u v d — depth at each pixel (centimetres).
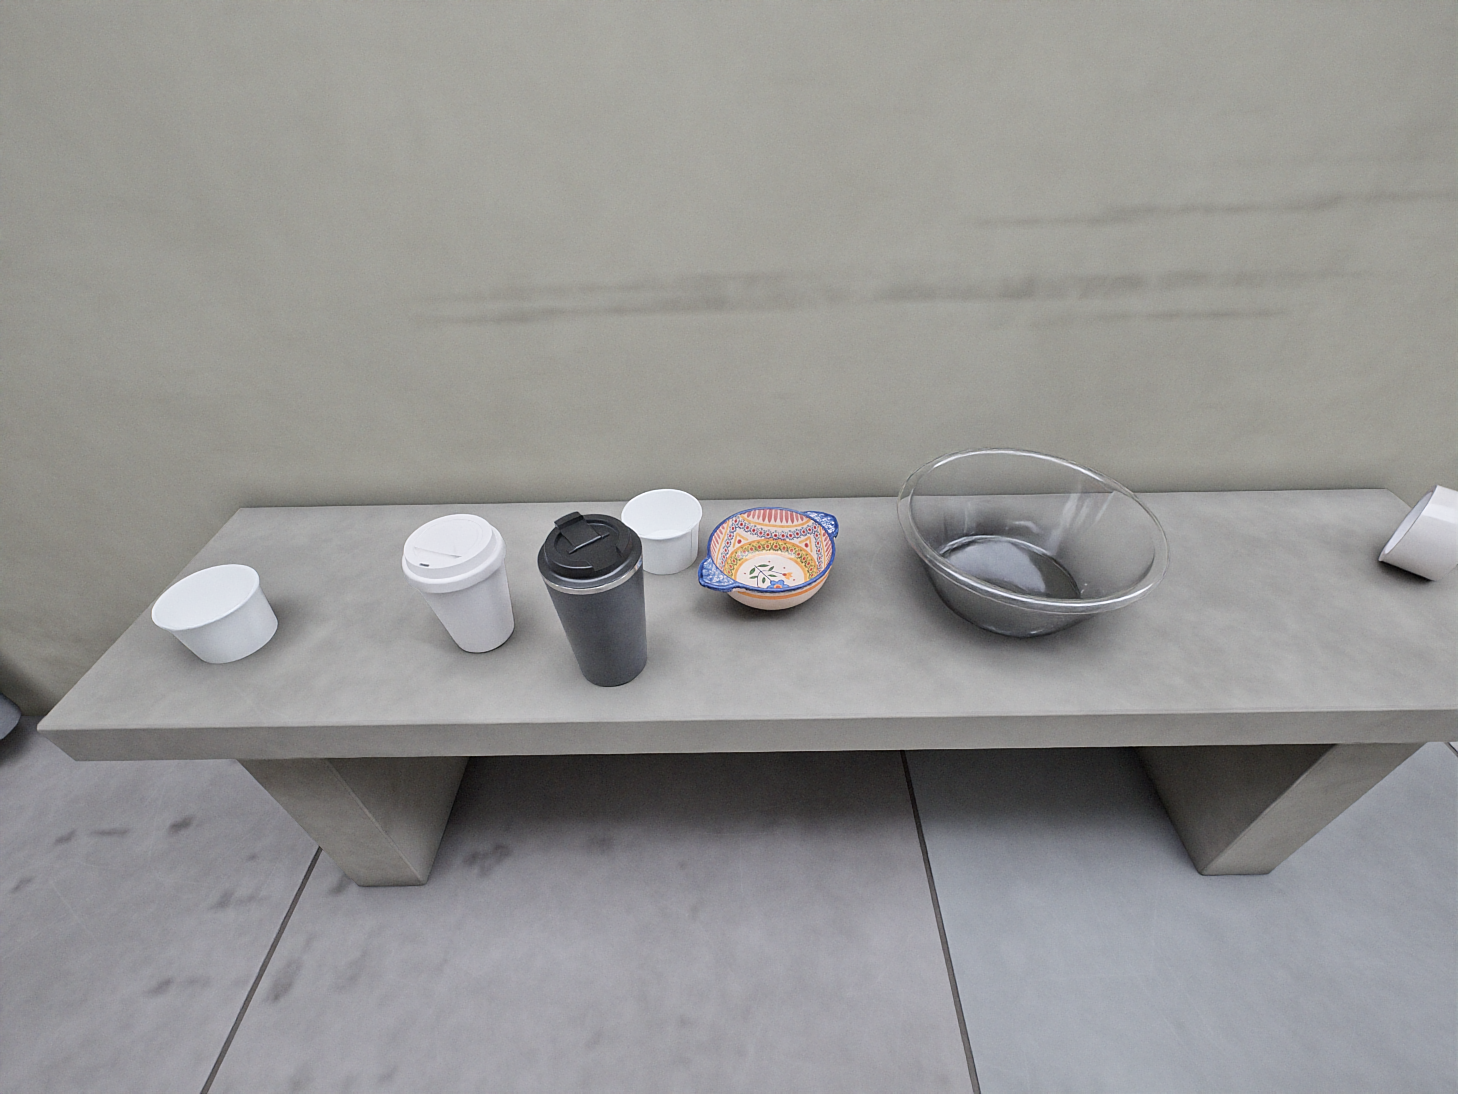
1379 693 60.8
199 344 71.4
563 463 81.9
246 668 65.2
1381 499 82.9
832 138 59.1
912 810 100.8
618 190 61.8
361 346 71.7
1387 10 53.4
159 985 84.6
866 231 64.3
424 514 83.7
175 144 59.1
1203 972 83.8
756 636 67.3
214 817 101.6
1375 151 60.0
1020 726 61.0
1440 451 81.5
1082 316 70.0
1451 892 90.5
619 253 65.5
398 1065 77.9
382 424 78.1
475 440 79.6
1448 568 67.6
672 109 57.6
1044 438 79.9
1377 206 63.1
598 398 76.0
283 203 62.3
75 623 100.6
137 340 71.1
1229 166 60.8
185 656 66.5
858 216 63.4
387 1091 76.1
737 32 54.1
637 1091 75.7
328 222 63.4
